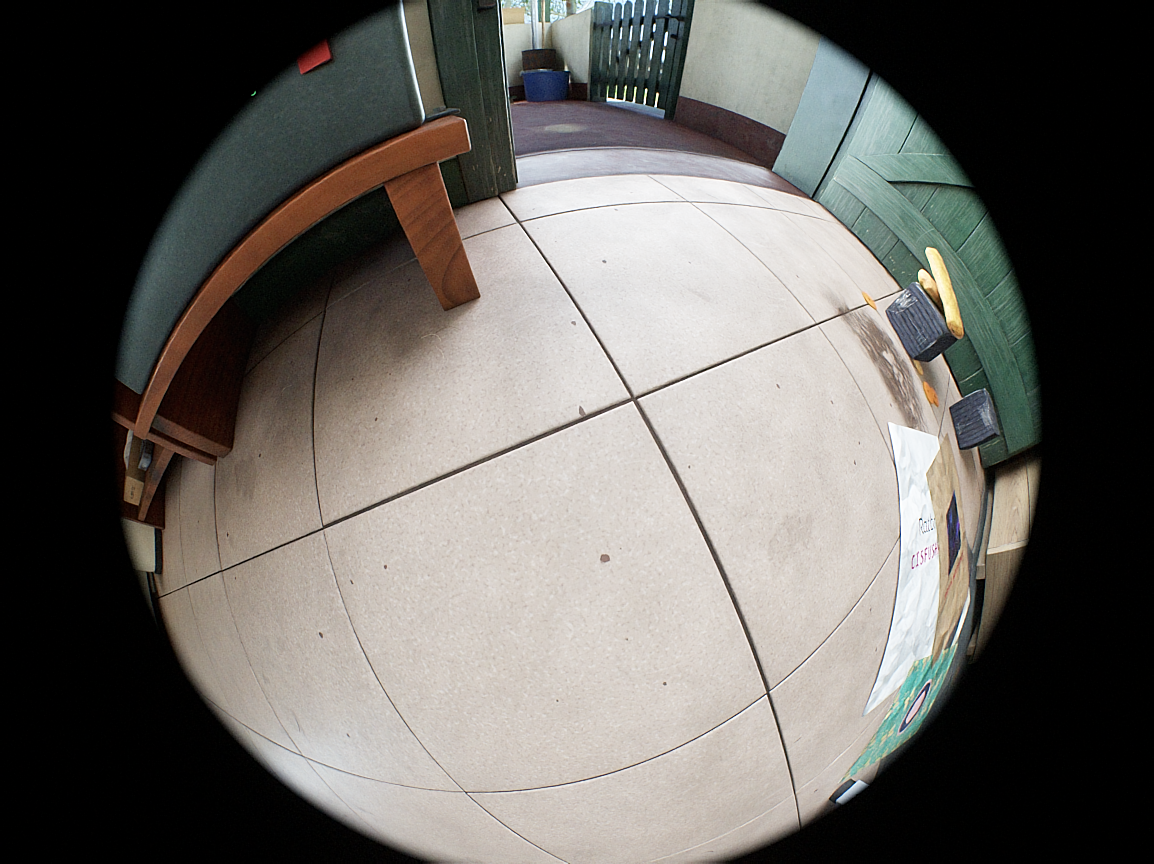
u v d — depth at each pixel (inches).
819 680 3.99
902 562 4.98
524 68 32.55
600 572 5.75
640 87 26.48
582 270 9.00
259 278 6.90
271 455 6.33
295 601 4.67
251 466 6.10
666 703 4.41
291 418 6.87
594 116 24.94
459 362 7.57
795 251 11.01
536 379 7.39
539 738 3.98
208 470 5.69
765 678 4.45
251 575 4.57
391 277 9.17
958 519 4.99
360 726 3.25
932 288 5.69
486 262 9.21
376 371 7.50
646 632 5.21
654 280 8.92
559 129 19.31
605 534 6.06
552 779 3.27
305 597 4.80
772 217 12.57
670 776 3.17
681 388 7.39
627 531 6.09
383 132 2.71
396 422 6.90
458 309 8.32
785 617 5.08
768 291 9.21
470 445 6.73
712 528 6.08
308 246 7.89
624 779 3.25
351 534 5.73
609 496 6.37
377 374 7.46
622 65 23.44
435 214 5.06
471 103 5.86
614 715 4.32
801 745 2.78
